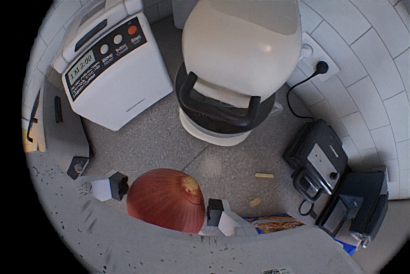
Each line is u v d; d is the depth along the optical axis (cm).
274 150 42.9
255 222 31.1
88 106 16.5
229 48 9.0
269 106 27.2
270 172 40.6
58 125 12.6
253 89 12.1
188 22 8.8
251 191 37.6
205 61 10.3
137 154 32.9
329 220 34.1
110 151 30.3
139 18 17.4
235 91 13.3
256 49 8.9
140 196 6.2
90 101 16.4
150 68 24.7
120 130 33.2
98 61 14.9
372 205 20.0
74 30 8.6
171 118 38.5
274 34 8.8
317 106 47.0
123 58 18.0
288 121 47.2
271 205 37.4
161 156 34.8
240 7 9.0
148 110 37.4
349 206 36.3
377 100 24.0
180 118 36.9
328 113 44.4
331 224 33.4
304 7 25.4
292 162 38.4
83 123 28.6
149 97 32.3
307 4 24.1
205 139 36.6
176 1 34.9
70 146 16.0
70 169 15.1
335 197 39.6
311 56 34.2
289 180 41.1
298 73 44.3
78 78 12.7
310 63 36.1
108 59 16.2
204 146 38.6
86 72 13.7
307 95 47.7
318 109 47.5
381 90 21.3
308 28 29.6
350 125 38.1
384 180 22.6
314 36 30.0
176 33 47.7
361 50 21.0
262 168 40.4
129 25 16.7
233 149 40.2
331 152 35.0
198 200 7.9
